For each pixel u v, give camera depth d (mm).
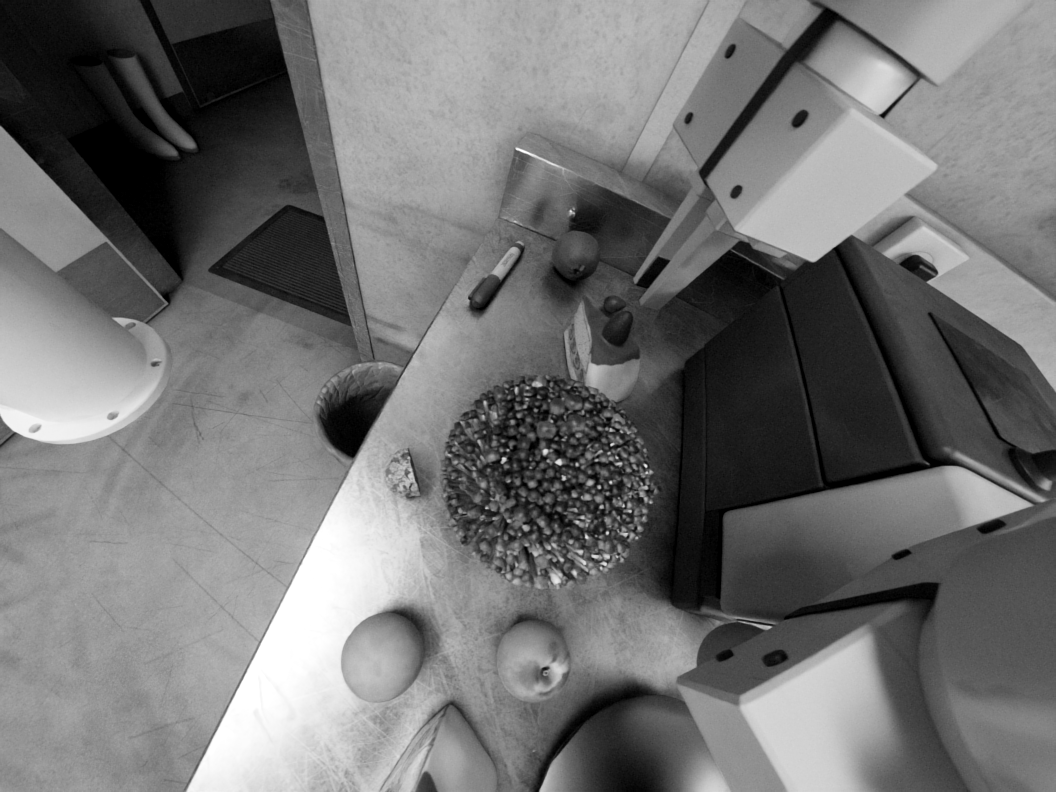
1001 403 168
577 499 171
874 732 53
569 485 173
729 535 241
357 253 690
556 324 391
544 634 210
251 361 1174
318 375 1219
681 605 259
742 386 289
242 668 796
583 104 363
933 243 311
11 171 655
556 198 414
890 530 143
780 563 192
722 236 184
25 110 657
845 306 210
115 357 217
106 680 707
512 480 188
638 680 246
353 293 808
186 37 1527
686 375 392
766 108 127
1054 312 335
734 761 73
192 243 1330
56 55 1138
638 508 186
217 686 765
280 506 998
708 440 309
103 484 883
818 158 111
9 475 822
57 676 683
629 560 289
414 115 424
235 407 1089
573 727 222
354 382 890
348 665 176
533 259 435
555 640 209
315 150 500
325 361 1250
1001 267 321
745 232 144
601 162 414
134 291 1037
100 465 901
